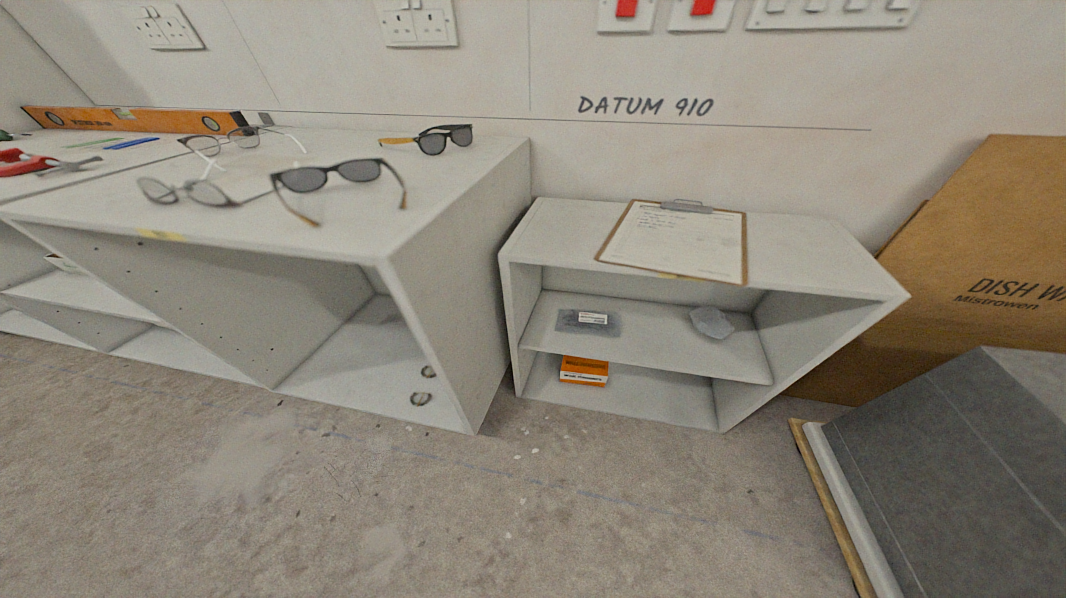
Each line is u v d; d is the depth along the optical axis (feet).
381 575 2.438
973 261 2.270
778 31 1.758
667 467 3.017
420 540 2.605
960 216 2.111
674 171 2.439
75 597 2.365
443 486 2.914
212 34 2.412
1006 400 1.629
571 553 2.528
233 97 2.769
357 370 3.341
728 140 2.205
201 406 3.580
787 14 1.680
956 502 1.762
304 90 2.586
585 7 1.853
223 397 3.666
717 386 3.484
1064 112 1.755
